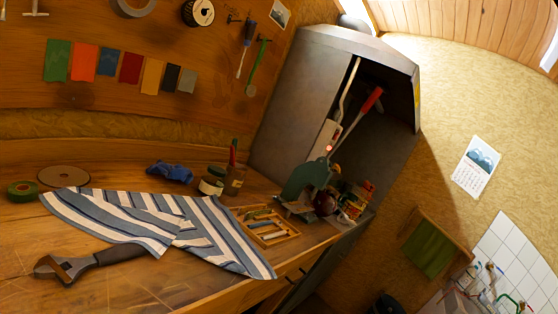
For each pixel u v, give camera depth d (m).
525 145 0.460
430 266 1.156
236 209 0.721
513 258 0.656
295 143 0.990
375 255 1.561
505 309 0.703
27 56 0.466
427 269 1.175
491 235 0.795
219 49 0.717
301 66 0.857
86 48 0.528
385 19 0.904
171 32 0.604
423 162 1.139
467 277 0.926
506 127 0.556
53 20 0.437
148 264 0.454
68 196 0.527
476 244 0.898
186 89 0.767
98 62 0.571
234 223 0.653
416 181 1.211
